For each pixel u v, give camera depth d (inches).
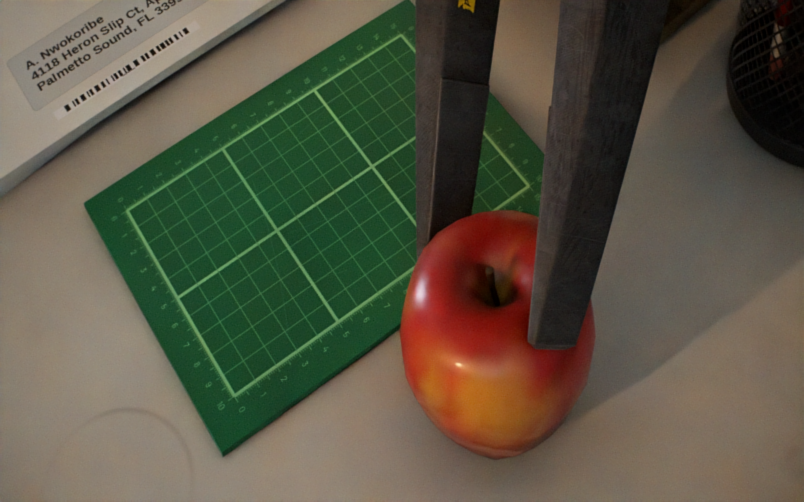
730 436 18.65
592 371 19.42
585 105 15.45
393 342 19.92
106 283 20.88
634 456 18.57
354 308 20.16
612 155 15.86
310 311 20.17
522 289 17.31
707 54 23.01
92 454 19.09
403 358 17.86
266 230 21.13
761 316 19.79
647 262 20.50
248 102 22.77
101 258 21.17
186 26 23.64
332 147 22.06
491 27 18.92
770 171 21.40
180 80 23.38
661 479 18.33
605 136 15.70
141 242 21.14
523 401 16.93
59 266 21.13
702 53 23.03
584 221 16.02
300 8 24.26
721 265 20.38
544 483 18.42
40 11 24.06
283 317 20.14
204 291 20.51
